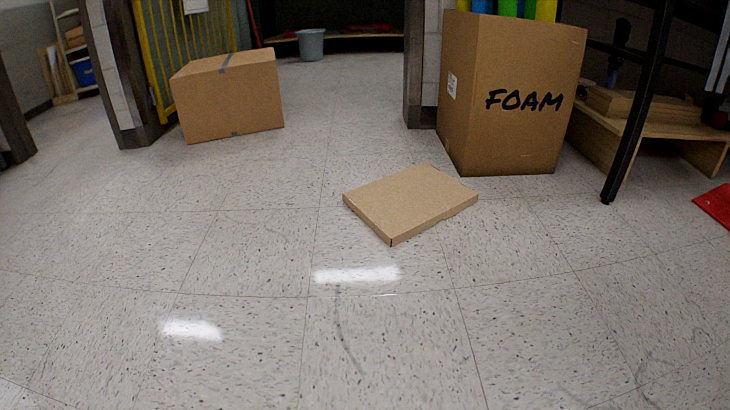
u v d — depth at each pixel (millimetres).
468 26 792
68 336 454
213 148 1202
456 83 953
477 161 953
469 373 463
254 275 654
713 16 809
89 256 664
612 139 940
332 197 903
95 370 409
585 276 617
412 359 493
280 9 3127
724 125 868
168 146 1245
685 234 693
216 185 965
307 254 712
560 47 754
